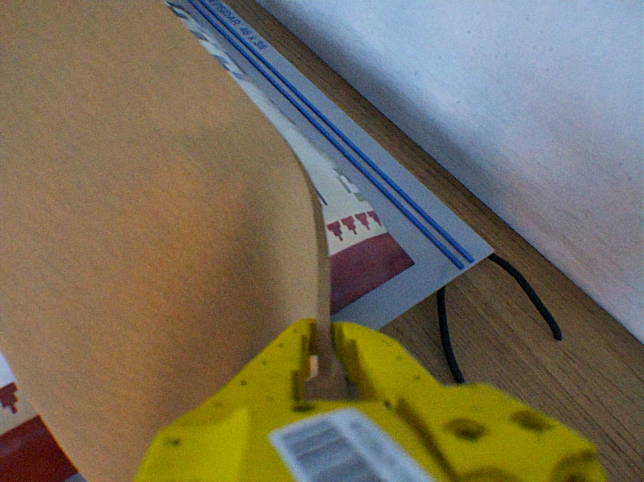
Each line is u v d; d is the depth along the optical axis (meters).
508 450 0.057
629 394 0.305
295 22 0.545
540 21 0.297
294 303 0.164
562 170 0.329
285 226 0.150
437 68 0.388
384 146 0.440
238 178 0.145
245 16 0.570
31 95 0.143
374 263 0.261
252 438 0.060
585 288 0.356
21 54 0.144
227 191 0.146
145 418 0.152
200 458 0.066
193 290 0.153
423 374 0.100
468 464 0.055
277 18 0.577
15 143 0.143
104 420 0.148
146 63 0.140
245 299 0.162
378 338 0.119
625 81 0.270
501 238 0.381
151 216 0.145
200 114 0.140
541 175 0.346
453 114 0.395
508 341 0.322
